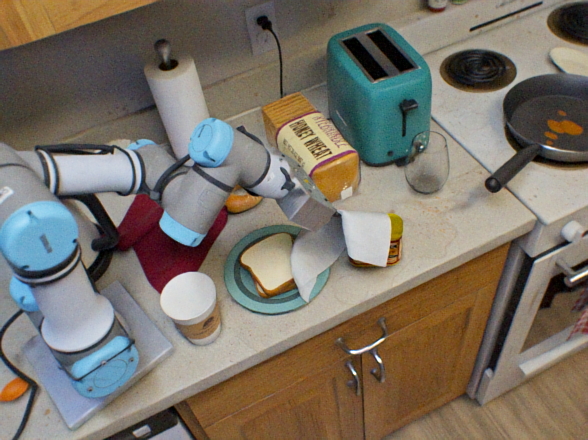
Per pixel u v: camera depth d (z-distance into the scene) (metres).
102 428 0.857
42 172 0.638
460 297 1.174
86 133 1.188
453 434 1.679
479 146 1.174
